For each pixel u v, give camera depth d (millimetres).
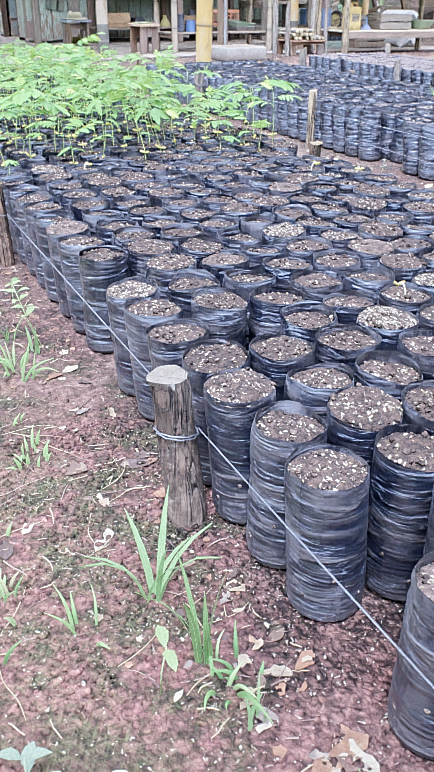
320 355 960
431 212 1518
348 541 709
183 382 834
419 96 3297
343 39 7671
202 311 1067
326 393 845
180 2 9298
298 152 2985
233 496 884
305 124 3162
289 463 732
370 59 4997
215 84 3808
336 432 794
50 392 1207
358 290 1130
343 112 2918
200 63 4684
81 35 9039
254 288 1151
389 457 734
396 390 866
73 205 1591
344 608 755
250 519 832
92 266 1247
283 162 1944
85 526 906
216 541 881
